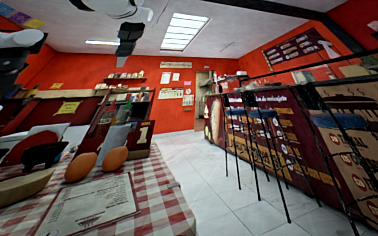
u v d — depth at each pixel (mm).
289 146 1451
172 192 268
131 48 497
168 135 3642
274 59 4244
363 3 2530
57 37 3438
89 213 227
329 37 2933
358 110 1082
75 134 765
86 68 4229
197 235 930
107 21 2923
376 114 997
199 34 3786
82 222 210
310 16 2833
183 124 3922
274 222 986
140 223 204
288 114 1560
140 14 455
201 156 2213
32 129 537
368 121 1020
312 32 3307
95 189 292
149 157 448
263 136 1765
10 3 2264
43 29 3056
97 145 496
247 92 1744
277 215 1042
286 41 3976
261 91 2017
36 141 513
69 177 328
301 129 1399
